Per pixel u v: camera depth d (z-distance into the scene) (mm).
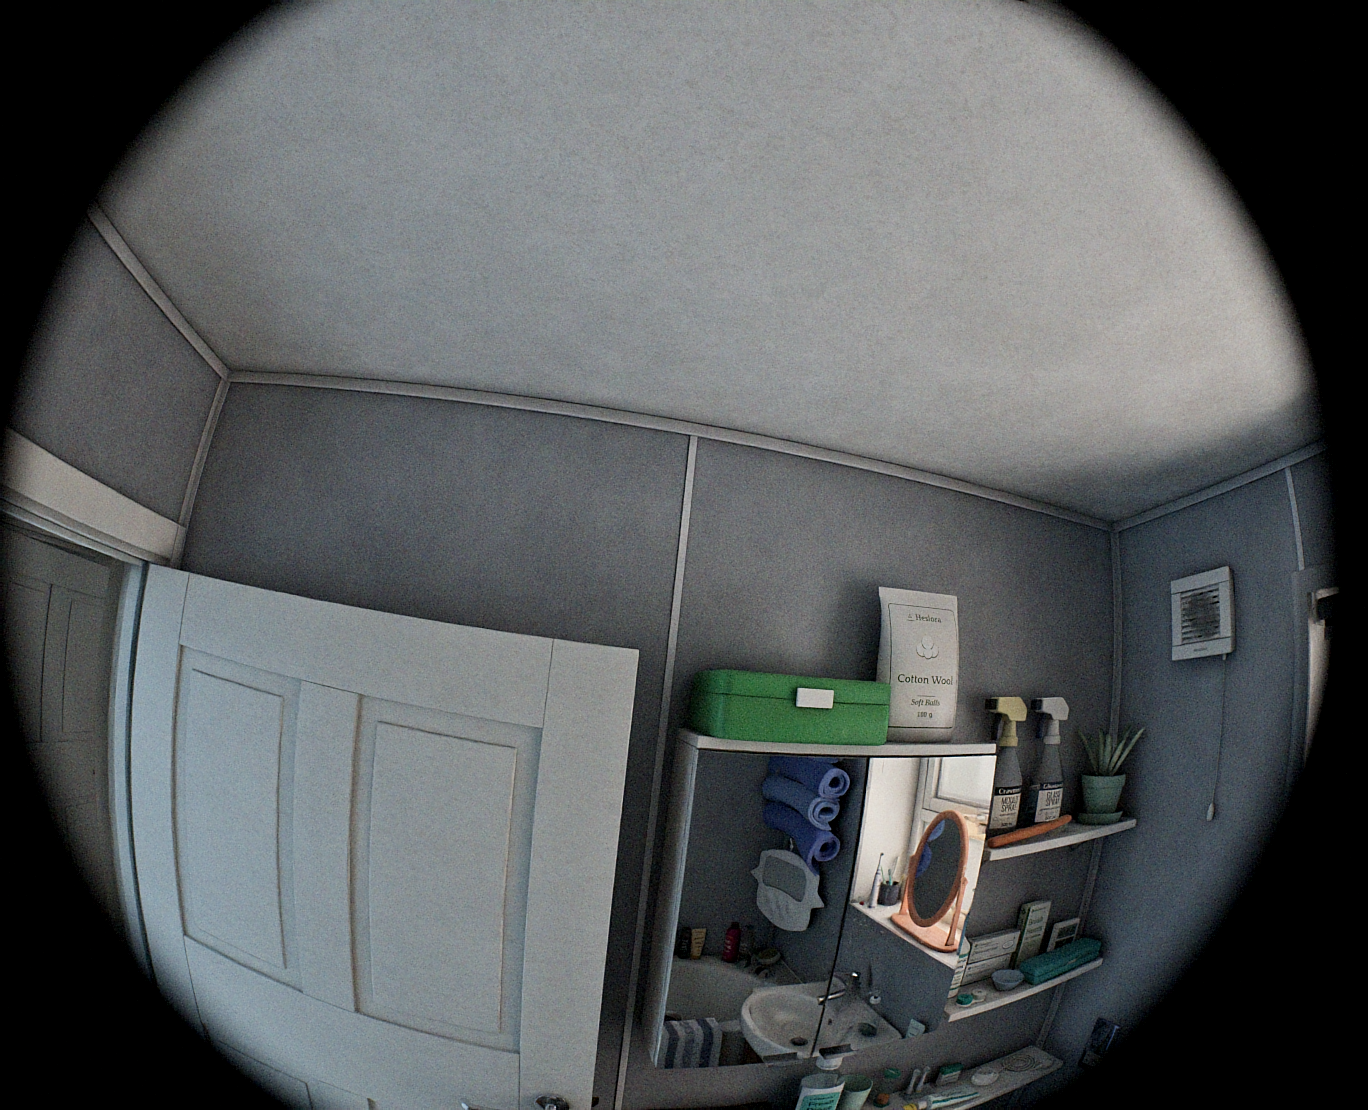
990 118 325
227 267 567
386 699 700
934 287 555
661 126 407
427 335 762
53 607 1062
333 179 451
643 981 775
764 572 945
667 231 541
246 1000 553
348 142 405
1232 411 572
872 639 953
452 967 626
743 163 439
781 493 978
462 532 879
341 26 270
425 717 706
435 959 626
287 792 660
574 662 731
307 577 821
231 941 582
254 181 429
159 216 436
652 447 957
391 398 901
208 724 661
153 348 613
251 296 640
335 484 858
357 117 376
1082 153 319
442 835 670
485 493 897
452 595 858
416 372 871
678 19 297
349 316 709
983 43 257
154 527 690
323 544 836
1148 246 383
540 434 931
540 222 537
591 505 921
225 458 828
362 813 668
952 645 885
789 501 978
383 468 877
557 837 680
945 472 1023
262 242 532
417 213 517
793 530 968
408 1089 554
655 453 956
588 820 689
